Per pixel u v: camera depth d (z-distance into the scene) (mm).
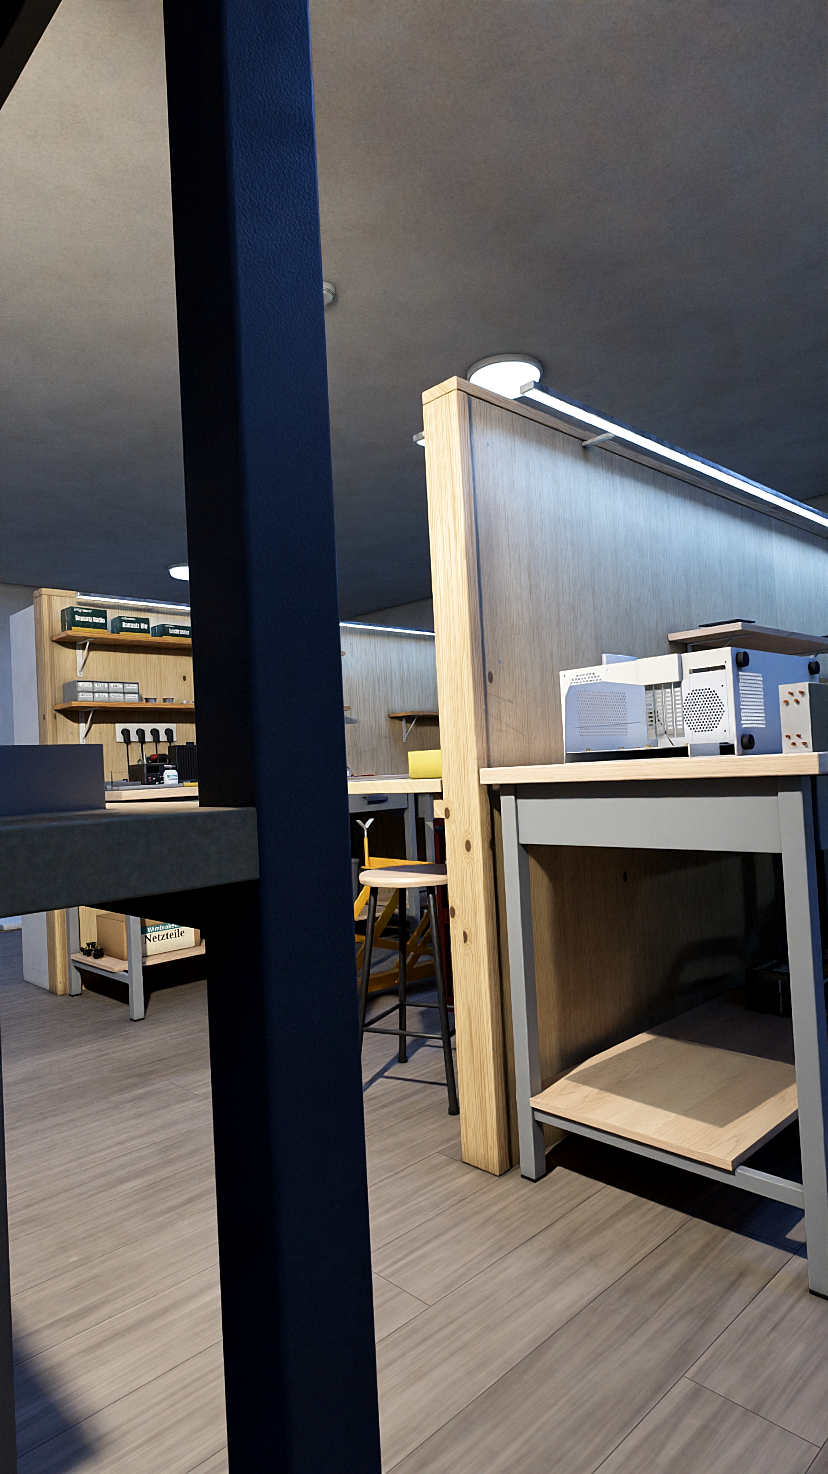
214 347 217
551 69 2259
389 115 2388
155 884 188
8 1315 995
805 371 4147
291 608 217
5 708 7520
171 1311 1404
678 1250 1502
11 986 3777
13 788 238
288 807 213
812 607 3215
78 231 2819
